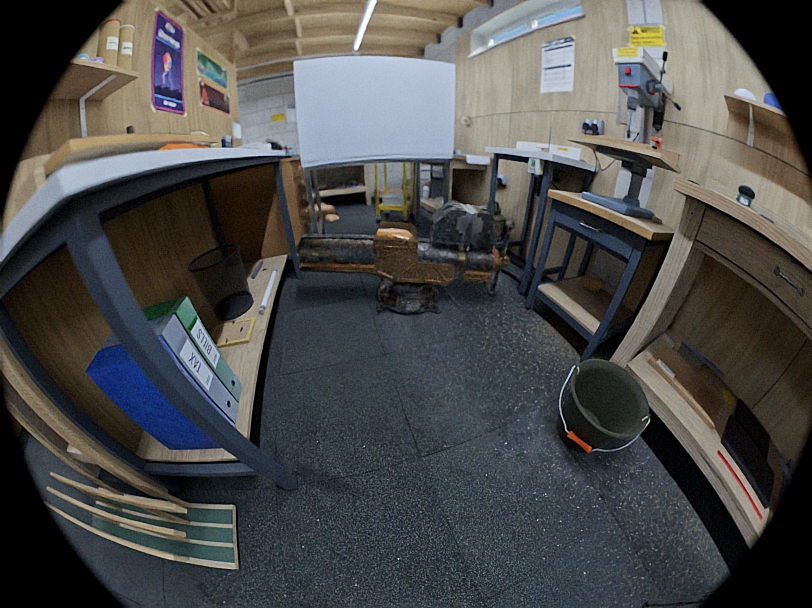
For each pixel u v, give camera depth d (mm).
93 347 322
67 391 187
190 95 743
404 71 1141
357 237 1207
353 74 1077
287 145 3132
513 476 622
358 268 1234
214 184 1162
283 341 1136
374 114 1277
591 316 1008
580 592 261
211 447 459
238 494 522
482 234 1143
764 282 184
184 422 380
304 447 706
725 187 388
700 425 403
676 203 664
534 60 1080
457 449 719
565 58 864
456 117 2279
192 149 290
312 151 1303
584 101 923
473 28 1407
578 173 1079
